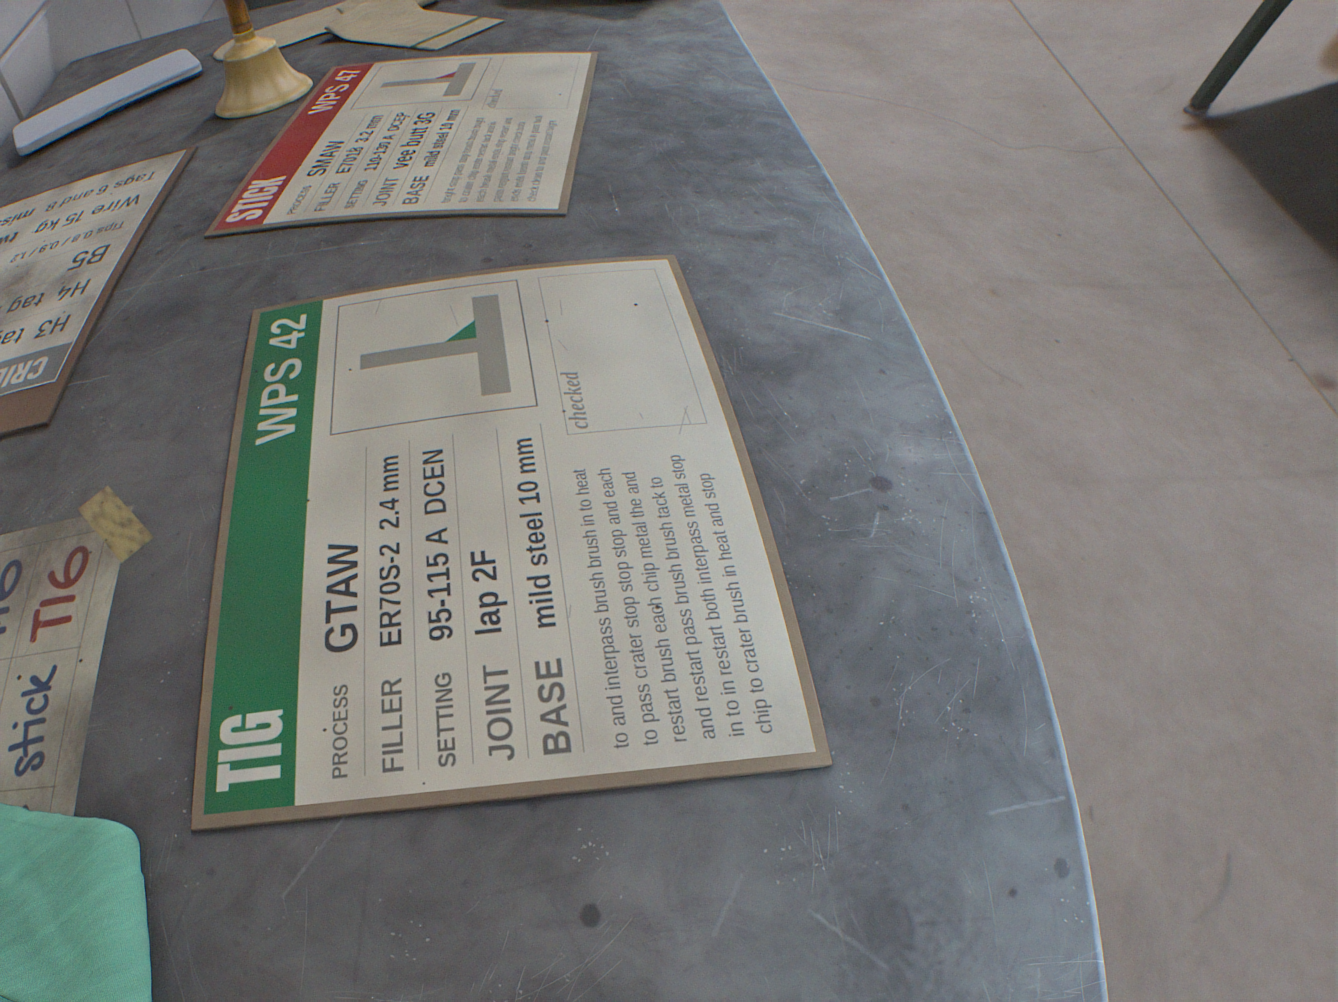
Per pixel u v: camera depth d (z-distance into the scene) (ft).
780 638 1.061
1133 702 3.493
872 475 1.152
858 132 5.671
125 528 1.293
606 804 1.019
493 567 1.157
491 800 1.035
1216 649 3.517
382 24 2.101
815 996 0.901
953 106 5.794
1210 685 3.452
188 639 1.193
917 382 1.216
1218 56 5.581
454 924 0.990
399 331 1.377
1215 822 3.198
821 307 1.305
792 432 1.199
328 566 1.195
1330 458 3.868
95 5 2.726
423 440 1.265
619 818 1.011
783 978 0.914
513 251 1.448
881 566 1.092
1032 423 4.208
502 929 0.980
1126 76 5.687
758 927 0.940
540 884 0.994
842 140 5.620
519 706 1.073
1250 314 4.400
